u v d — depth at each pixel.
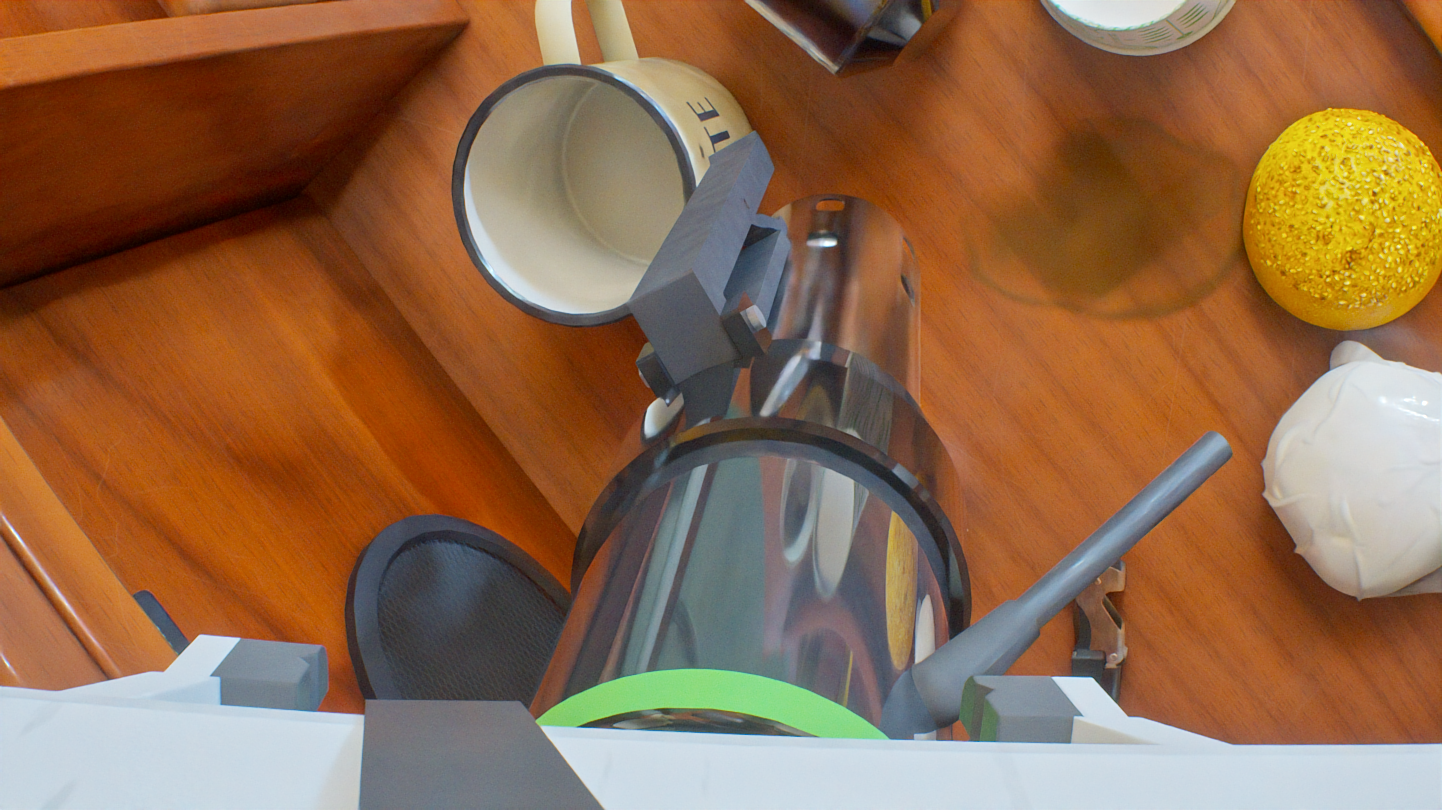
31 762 0.106
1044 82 0.544
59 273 0.500
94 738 0.112
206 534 0.486
